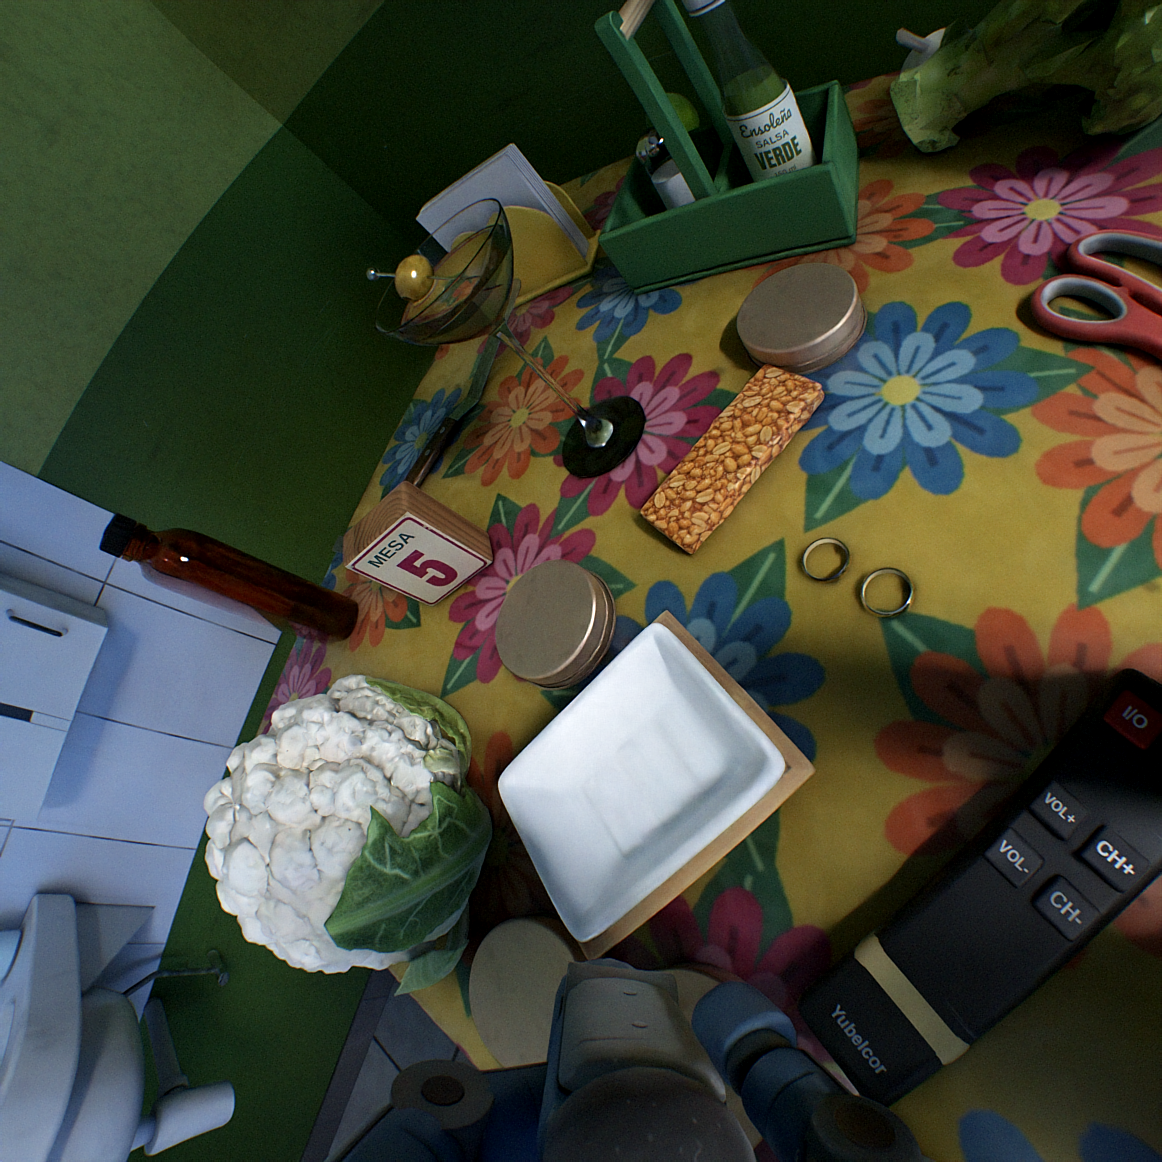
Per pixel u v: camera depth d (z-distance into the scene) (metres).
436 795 0.241
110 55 0.554
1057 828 0.137
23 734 0.526
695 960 0.207
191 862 0.804
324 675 0.472
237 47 0.609
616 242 0.375
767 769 0.181
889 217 0.301
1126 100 0.193
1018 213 0.245
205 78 0.641
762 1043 0.112
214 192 0.699
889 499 0.239
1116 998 0.124
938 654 0.202
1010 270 0.238
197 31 0.595
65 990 0.492
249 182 0.734
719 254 0.356
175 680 0.771
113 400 0.658
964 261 0.258
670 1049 0.054
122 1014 0.541
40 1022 0.448
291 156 0.772
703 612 0.276
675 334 0.376
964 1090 0.135
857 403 0.268
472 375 0.532
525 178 0.420
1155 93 0.188
